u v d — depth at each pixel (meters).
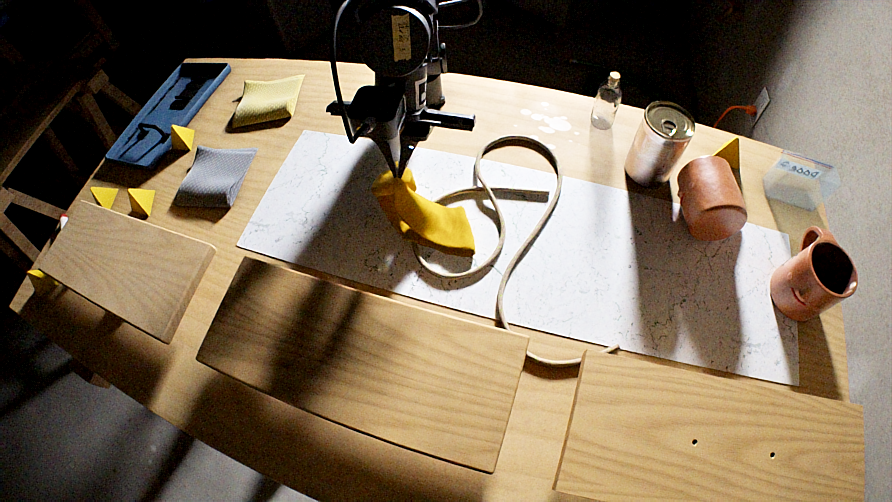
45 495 1.000
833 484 0.291
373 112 0.352
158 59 2.227
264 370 0.407
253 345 0.421
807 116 0.753
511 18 2.017
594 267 0.509
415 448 0.362
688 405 0.355
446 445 0.361
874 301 0.485
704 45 1.546
